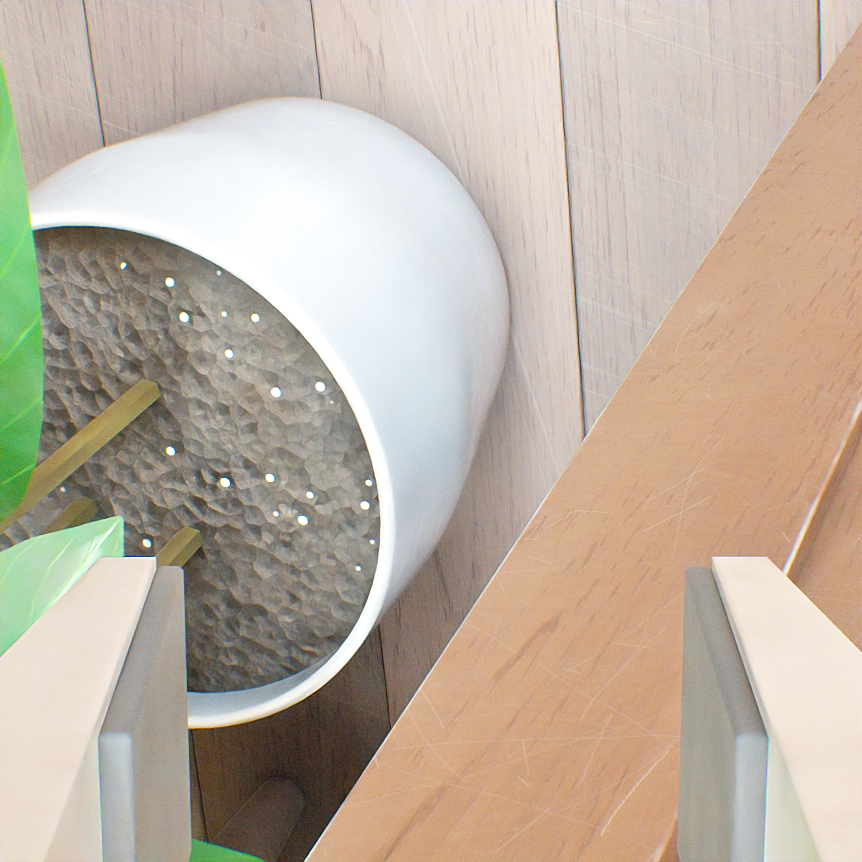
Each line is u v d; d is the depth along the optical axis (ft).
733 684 0.508
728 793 0.494
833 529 2.041
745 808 0.486
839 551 2.005
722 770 0.505
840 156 2.814
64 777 0.452
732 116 3.802
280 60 4.024
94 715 0.483
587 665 1.822
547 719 1.758
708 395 2.244
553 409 4.124
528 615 1.899
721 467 2.106
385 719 4.518
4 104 2.745
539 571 1.963
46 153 4.250
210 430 3.514
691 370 2.299
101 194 3.428
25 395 2.809
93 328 3.516
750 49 3.747
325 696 4.542
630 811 1.643
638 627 1.867
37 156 4.259
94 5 4.098
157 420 3.535
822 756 0.461
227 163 3.536
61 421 3.596
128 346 3.506
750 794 0.485
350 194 3.601
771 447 2.133
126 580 0.566
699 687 0.549
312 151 3.678
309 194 3.534
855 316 2.382
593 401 4.094
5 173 2.746
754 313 2.412
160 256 3.440
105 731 0.484
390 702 4.496
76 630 0.532
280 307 3.322
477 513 4.261
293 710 4.582
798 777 0.451
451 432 3.592
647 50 3.803
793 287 2.464
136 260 3.454
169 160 3.533
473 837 1.631
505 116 3.929
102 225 3.369
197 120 3.802
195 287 3.438
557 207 3.965
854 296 2.429
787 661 0.512
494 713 1.772
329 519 3.524
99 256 3.473
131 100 4.150
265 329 3.429
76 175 3.548
